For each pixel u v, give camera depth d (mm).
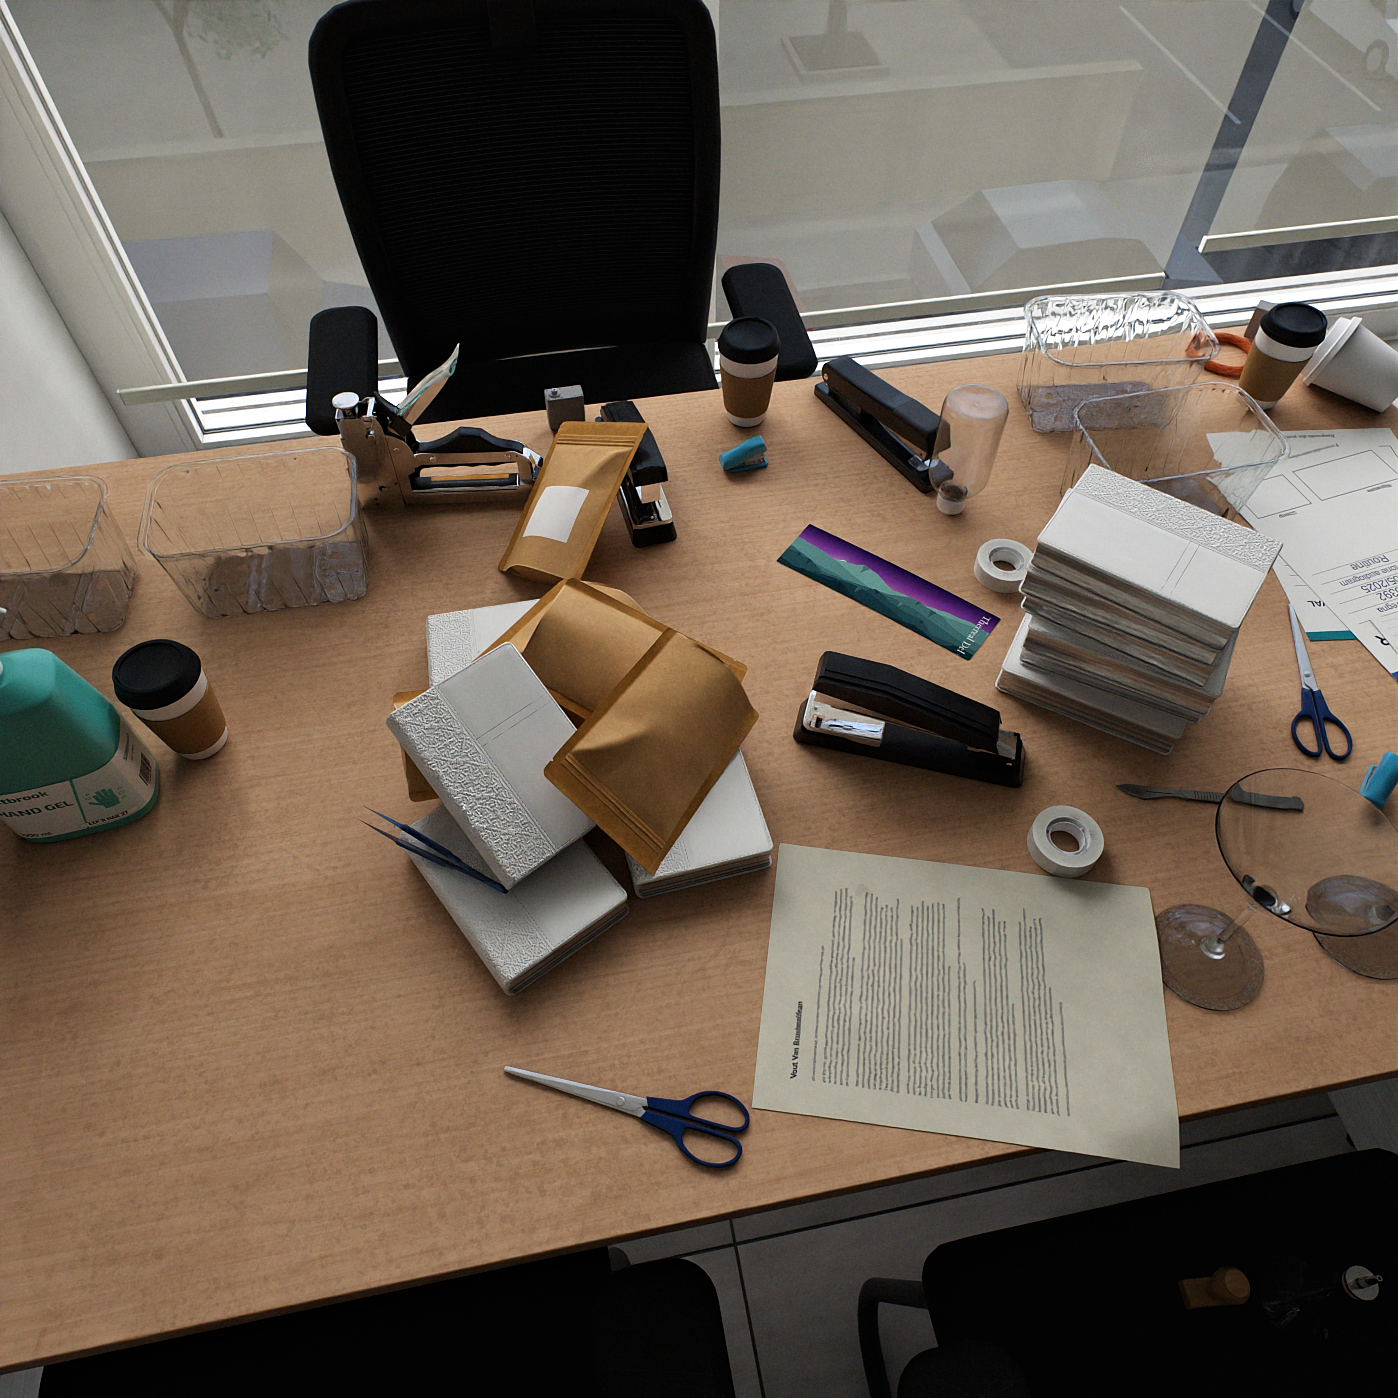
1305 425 1169
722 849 819
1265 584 1027
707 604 1009
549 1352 884
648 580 1027
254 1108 731
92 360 1920
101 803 830
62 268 1778
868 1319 1256
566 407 1131
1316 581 1027
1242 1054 756
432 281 1546
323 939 805
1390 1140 1340
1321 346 1156
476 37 1368
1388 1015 773
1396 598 1015
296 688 947
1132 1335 893
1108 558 799
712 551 1051
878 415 1115
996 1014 772
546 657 856
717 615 1001
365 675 956
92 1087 739
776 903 823
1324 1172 983
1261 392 1158
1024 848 854
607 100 1444
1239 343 1247
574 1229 687
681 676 846
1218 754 909
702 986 785
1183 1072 748
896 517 1080
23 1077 743
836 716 904
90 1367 879
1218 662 817
